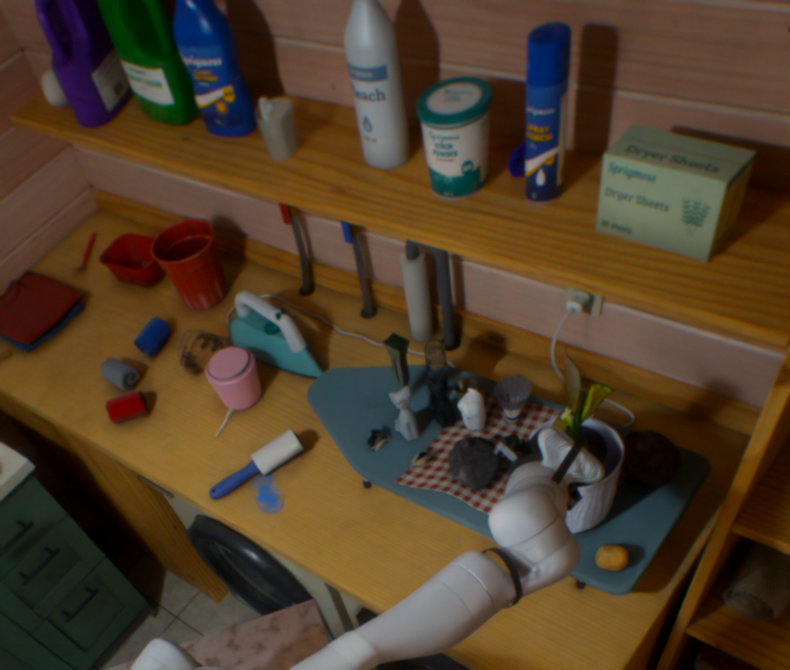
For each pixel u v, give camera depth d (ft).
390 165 4.009
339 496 4.860
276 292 6.042
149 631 8.325
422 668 5.308
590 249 3.393
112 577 7.468
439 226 3.703
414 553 4.520
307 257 5.896
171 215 6.571
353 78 3.707
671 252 3.275
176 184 6.229
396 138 3.890
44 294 6.508
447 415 4.508
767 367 4.068
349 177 4.077
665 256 3.270
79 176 6.992
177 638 8.199
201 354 5.857
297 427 5.247
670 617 4.609
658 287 3.188
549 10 3.351
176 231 5.941
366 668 2.240
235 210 5.995
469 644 4.146
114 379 5.733
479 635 4.160
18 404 6.786
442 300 4.973
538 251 3.460
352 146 4.222
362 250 5.407
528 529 2.391
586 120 3.635
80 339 6.283
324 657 2.264
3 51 6.021
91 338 6.258
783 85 3.017
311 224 5.539
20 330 6.274
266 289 6.089
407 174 3.977
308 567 4.646
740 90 3.126
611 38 3.281
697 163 2.984
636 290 3.206
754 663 4.041
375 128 3.854
